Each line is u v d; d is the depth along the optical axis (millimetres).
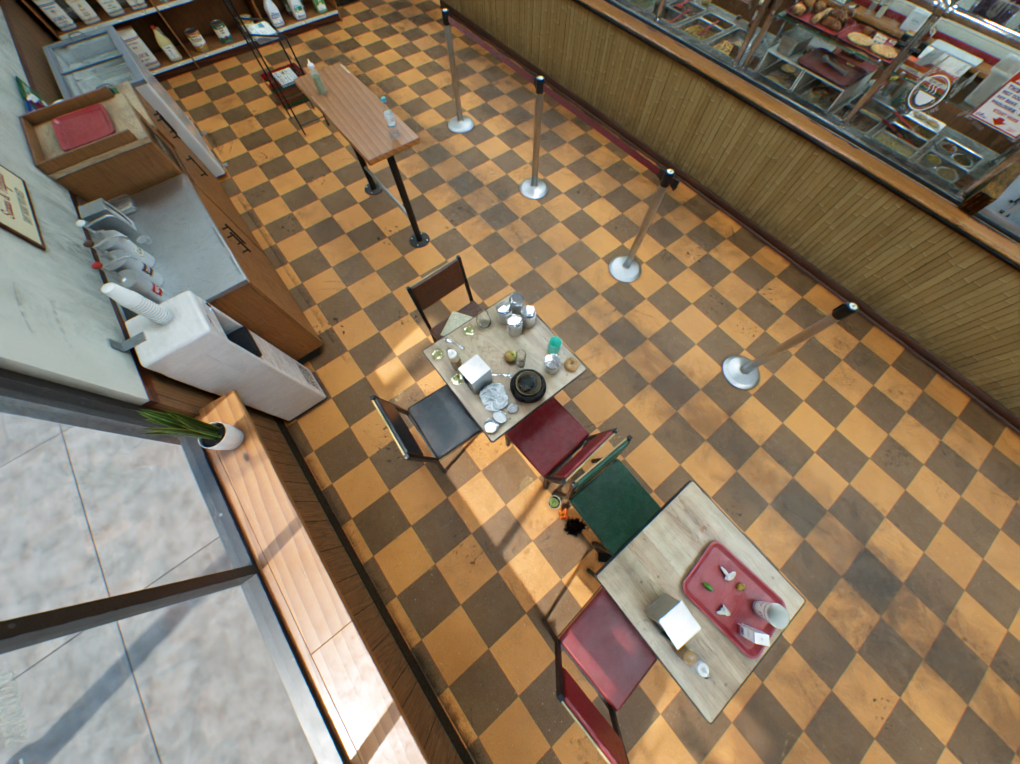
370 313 2798
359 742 1203
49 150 1875
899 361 2716
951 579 2119
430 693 1828
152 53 4021
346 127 2262
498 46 4358
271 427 2222
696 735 1813
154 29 3722
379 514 2211
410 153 3564
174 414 1323
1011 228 2067
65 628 796
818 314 2876
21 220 1403
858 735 1820
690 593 1420
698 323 2818
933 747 1803
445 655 1931
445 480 2301
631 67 3205
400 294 2875
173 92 3922
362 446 2379
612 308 2859
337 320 2767
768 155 2754
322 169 3449
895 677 1922
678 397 2562
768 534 2206
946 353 2583
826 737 1816
